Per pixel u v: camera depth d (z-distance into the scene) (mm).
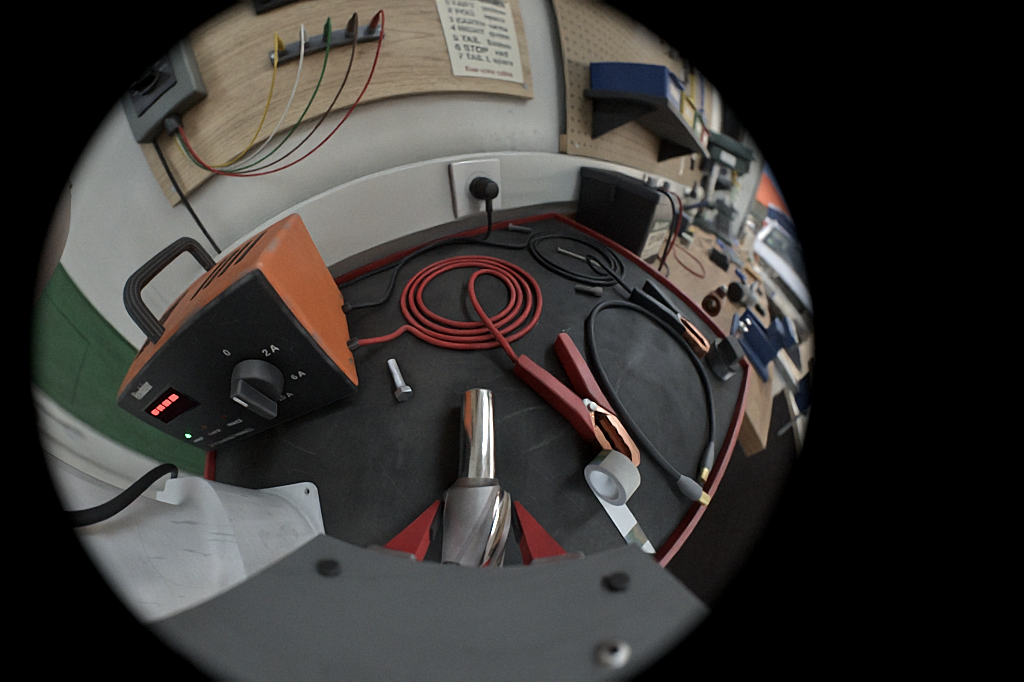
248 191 179
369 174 234
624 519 73
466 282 247
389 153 219
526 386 154
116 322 139
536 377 139
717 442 62
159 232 132
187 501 60
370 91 135
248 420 139
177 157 81
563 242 276
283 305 93
